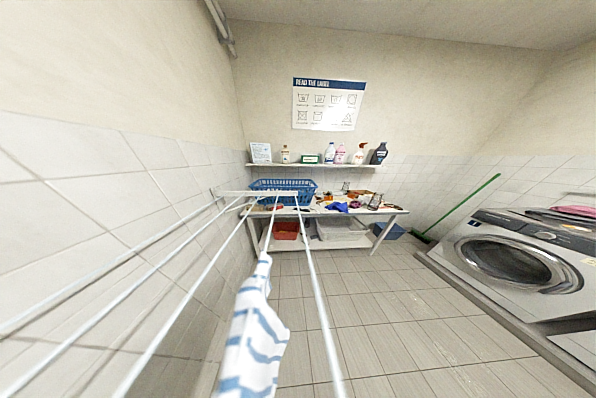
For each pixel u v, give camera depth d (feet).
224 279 2.301
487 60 2.944
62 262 0.647
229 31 2.291
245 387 0.352
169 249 1.234
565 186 2.914
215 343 1.983
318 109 3.269
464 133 3.896
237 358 0.353
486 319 2.760
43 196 0.599
